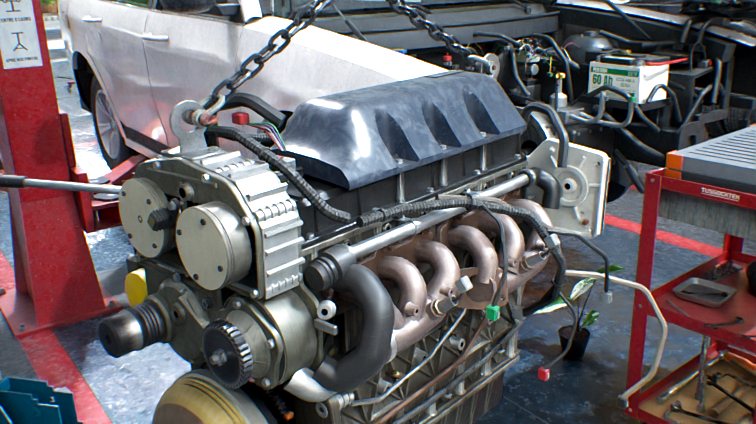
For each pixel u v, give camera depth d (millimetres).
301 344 996
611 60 2840
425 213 1217
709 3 2809
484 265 1223
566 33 3839
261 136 1176
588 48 3233
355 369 998
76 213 3350
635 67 2760
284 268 979
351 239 1096
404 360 1292
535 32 3396
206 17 3094
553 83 3422
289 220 973
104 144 5008
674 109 2862
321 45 2405
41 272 3285
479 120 1350
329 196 1064
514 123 1373
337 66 2305
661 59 2797
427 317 1116
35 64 3113
